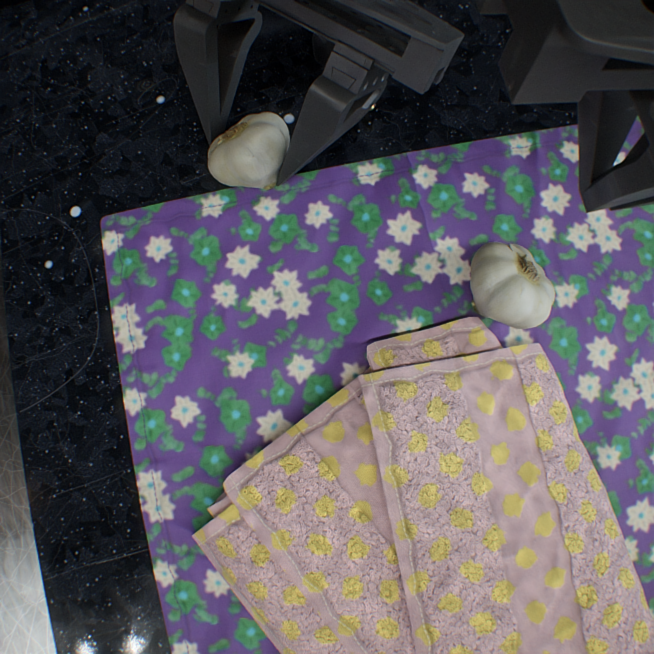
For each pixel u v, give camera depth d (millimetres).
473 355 286
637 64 101
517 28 99
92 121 336
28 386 305
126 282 315
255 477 274
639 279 315
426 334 300
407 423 269
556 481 269
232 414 301
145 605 282
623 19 85
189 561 286
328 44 317
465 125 334
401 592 260
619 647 245
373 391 275
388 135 333
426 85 236
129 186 327
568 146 331
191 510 291
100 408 302
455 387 278
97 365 307
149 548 287
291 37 347
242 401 302
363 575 262
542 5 89
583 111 164
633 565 284
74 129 335
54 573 285
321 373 305
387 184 326
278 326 310
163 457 296
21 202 326
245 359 307
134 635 279
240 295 314
